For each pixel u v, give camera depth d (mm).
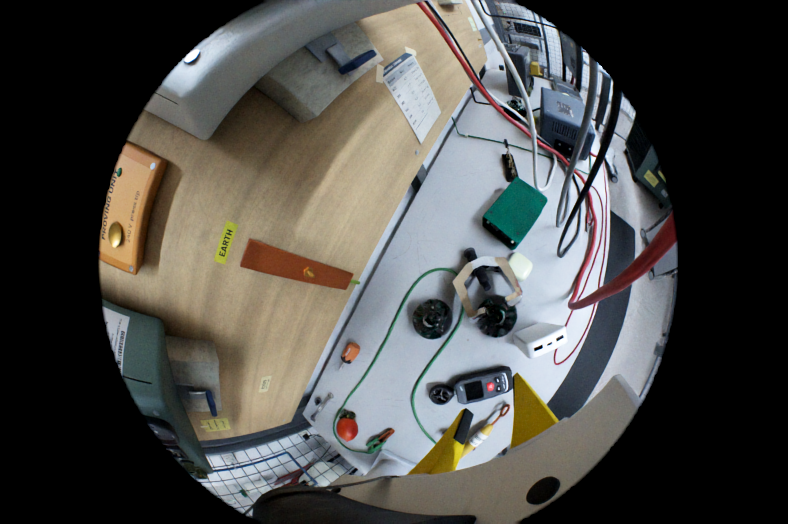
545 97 190
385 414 325
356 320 422
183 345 101
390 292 399
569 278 225
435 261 368
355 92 173
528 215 253
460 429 76
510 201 274
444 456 56
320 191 221
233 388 190
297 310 271
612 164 447
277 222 191
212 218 122
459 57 162
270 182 162
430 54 200
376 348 381
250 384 223
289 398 332
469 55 275
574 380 516
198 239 114
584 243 215
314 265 250
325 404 397
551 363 204
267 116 117
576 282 210
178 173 68
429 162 519
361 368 384
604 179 179
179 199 81
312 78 98
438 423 270
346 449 332
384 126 243
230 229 144
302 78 92
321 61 88
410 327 359
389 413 322
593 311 177
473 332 299
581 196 87
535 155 177
